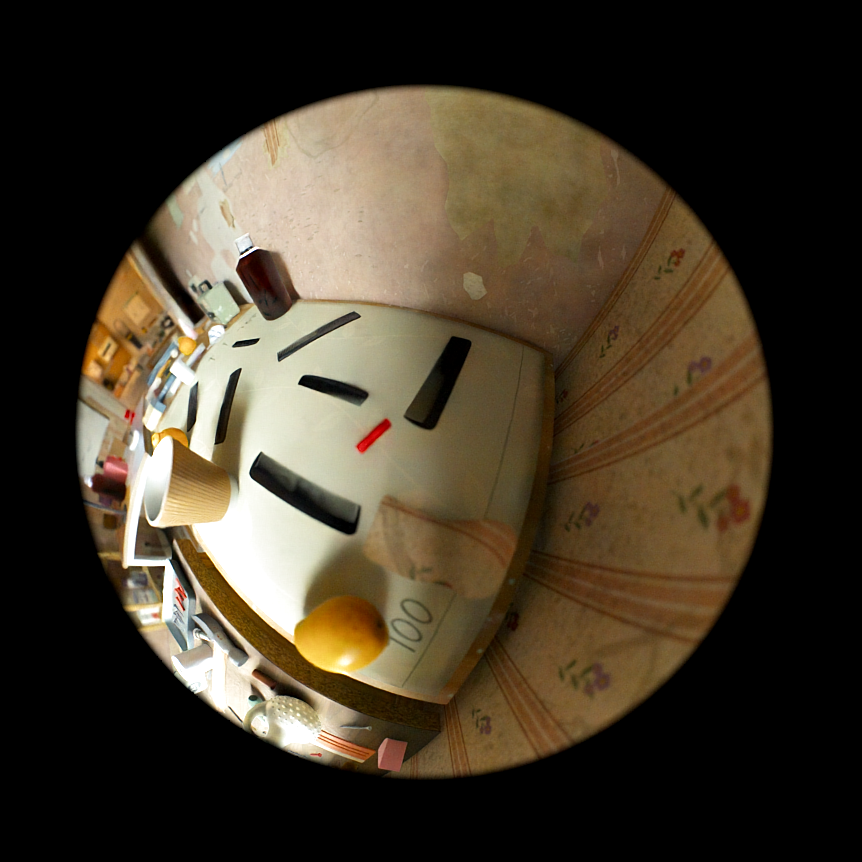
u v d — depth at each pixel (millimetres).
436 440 209
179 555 109
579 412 208
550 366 265
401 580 148
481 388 240
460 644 116
